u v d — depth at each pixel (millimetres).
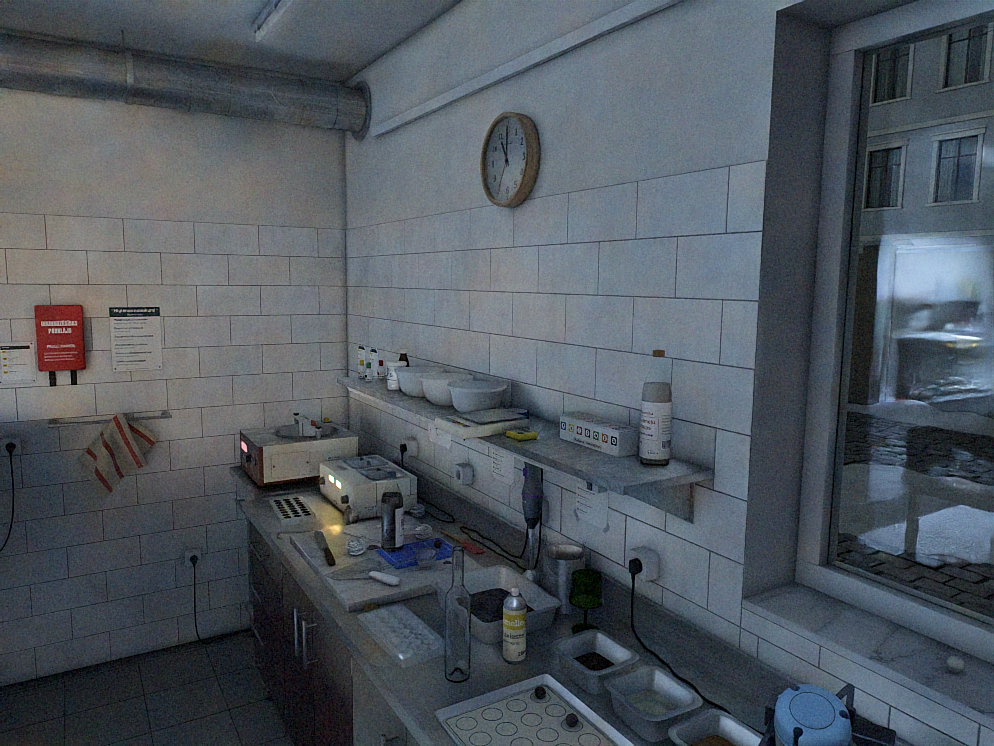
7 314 3033
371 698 1823
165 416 3341
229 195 3446
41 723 2918
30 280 3062
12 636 3175
